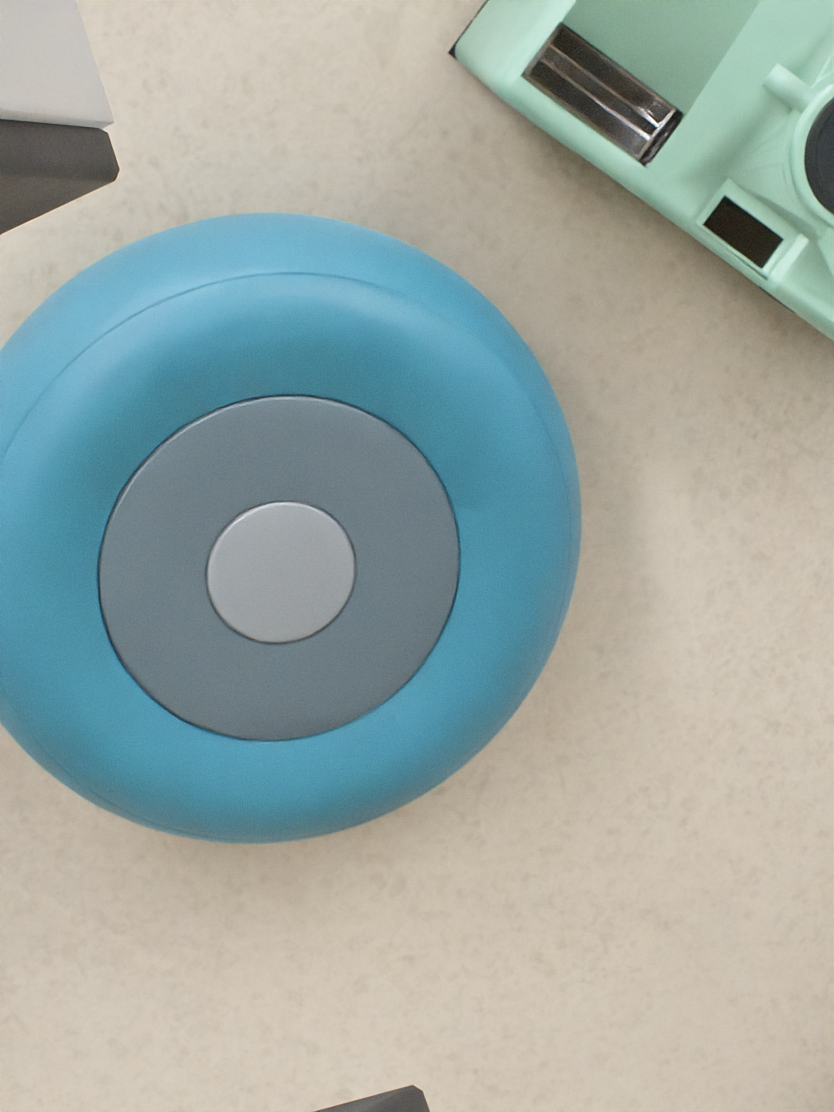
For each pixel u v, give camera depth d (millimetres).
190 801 525
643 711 592
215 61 526
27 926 578
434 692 529
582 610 581
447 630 527
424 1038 607
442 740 532
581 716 589
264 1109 605
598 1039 617
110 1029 590
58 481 498
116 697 516
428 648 527
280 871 586
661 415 571
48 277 533
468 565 523
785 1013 626
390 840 589
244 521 509
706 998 620
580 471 571
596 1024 616
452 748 534
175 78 526
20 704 514
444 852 593
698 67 509
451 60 536
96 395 495
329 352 502
